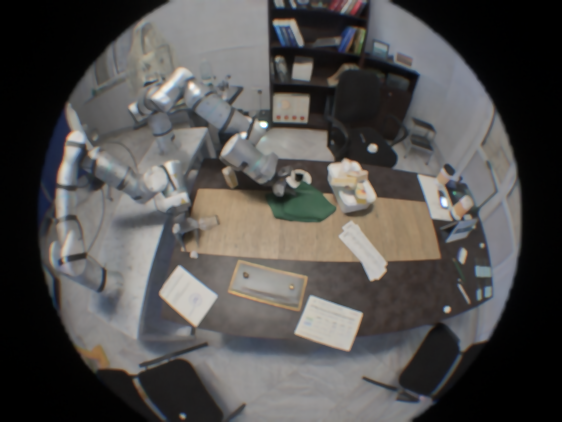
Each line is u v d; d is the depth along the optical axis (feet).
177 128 8.078
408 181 3.258
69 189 1.308
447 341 2.473
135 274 2.492
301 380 3.605
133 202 3.145
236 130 2.504
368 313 2.198
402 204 2.991
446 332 2.597
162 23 3.771
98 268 1.929
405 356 3.667
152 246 2.730
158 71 3.143
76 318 3.627
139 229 2.871
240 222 2.833
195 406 2.097
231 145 2.186
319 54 5.540
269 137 7.469
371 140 5.042
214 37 4.988
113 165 1.911
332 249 2.630
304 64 5.791
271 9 3.946
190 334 3.800
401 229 2.764
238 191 3.099
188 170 3.589
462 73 3.656
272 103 7.103
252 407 3.207
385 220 2.843
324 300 2.309
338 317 2.194
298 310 2.231
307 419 3.001
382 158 4.725
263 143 7.290
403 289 2.320
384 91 5.625
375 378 3.473
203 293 2.335
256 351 3.980
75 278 1.478
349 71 3.783
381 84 5.503
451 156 6.249
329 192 3.100
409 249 2.598
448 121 6.036
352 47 4.813
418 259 2.517
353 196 2.737
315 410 3.144
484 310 3.506
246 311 2.246
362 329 2.102
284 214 2.846
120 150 7.645
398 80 5.358
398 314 2.156
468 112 4.484
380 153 4.791
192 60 5.747
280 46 4.776
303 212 2.808
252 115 8.182
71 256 1.260
